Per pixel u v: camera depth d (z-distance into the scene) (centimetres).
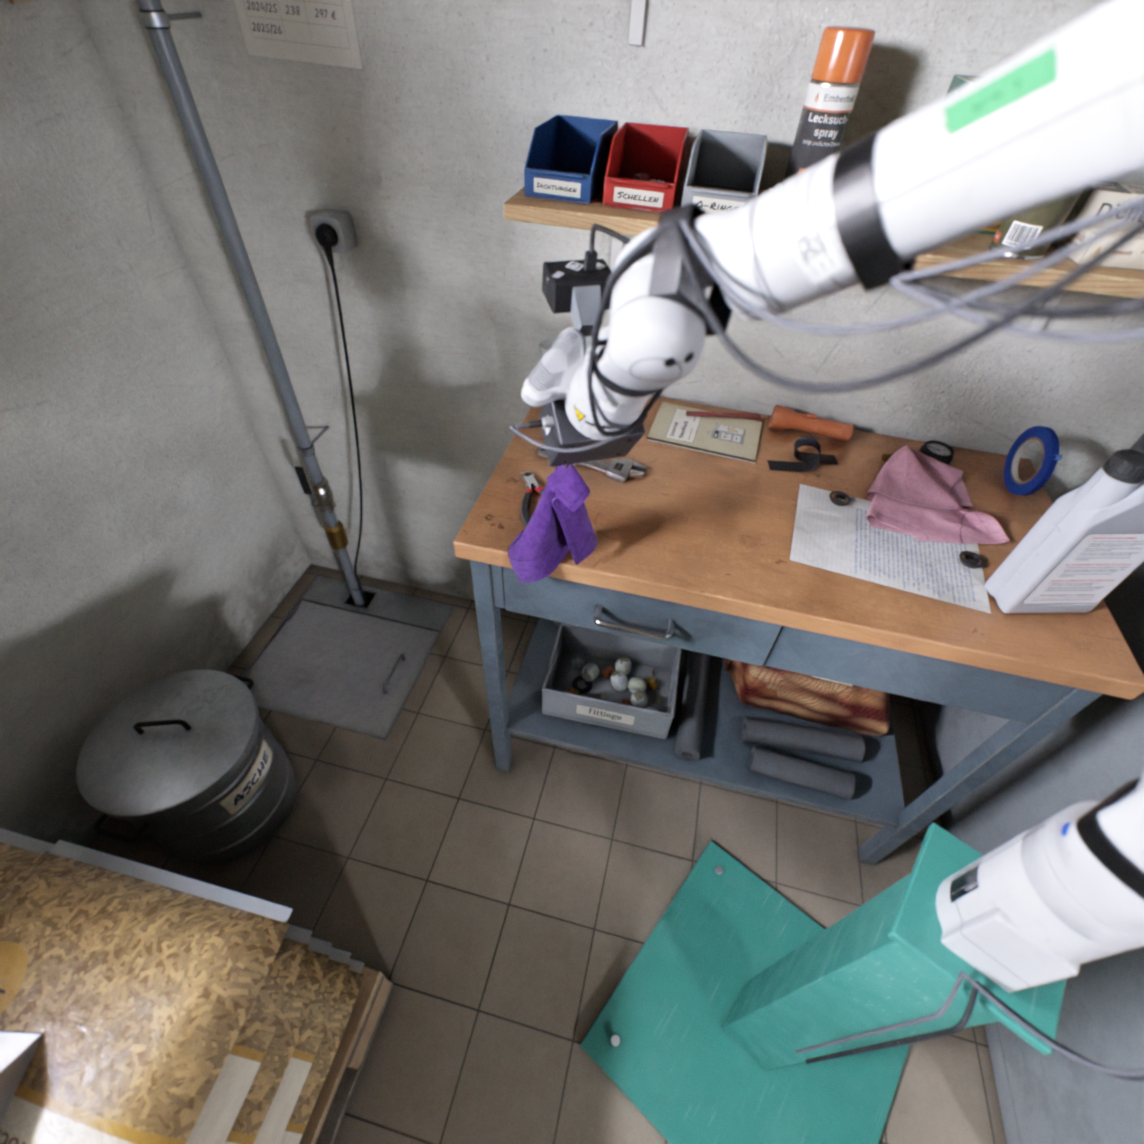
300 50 97.4
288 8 93.8
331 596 192.8
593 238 55.8
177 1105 61.7
